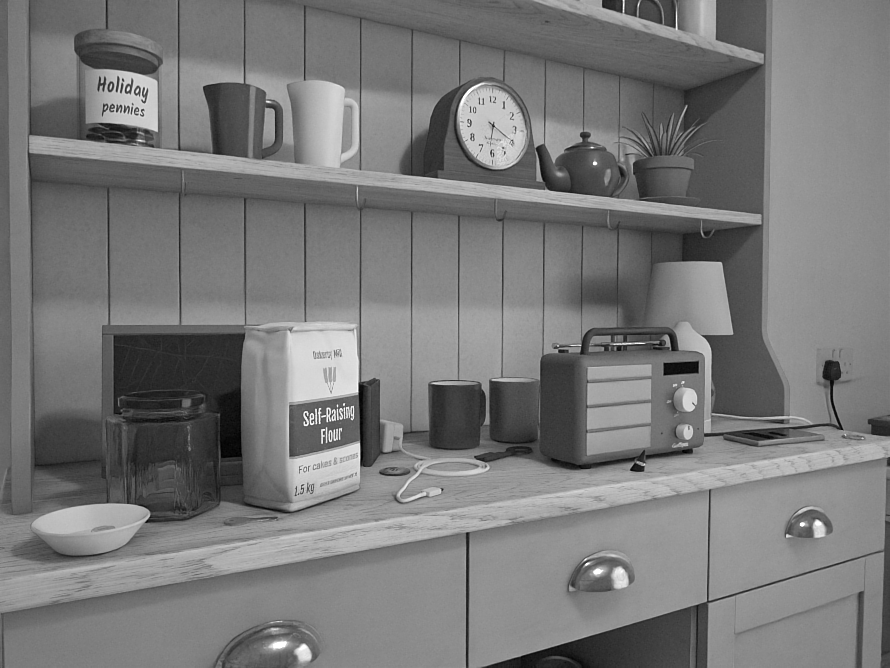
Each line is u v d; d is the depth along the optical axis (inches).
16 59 28.96
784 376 51.68
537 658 50.14
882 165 75.84
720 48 49.87
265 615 25.79
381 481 33.58
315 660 26.79
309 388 28.64
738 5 54.09
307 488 28.68
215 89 35.18
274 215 42.13
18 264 29.22
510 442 43.32
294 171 35.02
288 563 25.62
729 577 38.37
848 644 44.73
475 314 49.29
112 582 22.68
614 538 34.13
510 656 31.29
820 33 69.85
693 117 58.00
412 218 46.67
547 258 52.22
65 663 22.61
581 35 46.98
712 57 50.88
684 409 38.71
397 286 46.26
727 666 38.53
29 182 32.31
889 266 77.06
